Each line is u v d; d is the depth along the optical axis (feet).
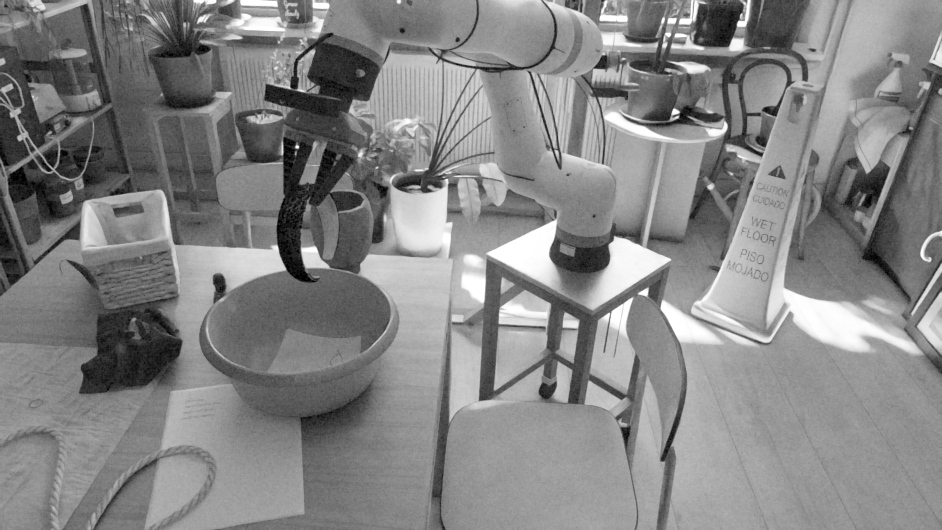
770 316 8.411
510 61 3.831
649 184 10.080
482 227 10.680
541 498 4.358
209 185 11.657
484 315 5.971
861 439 7.000
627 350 8.136
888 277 9.786
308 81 10.781
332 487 3.213
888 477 6.576
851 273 9.848
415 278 4.803
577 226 5.283
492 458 4.638
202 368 3.908
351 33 3.250
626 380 7.668
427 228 8.611
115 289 4.298
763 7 9.732
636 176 10.057
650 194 9.760
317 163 11.511
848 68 10.739
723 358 8.066
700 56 10.739
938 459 6.798
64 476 3.213
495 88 4.826
